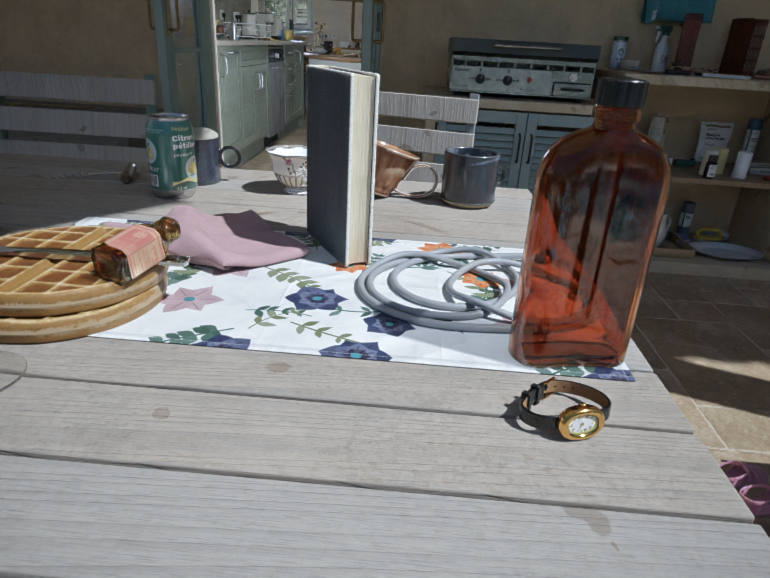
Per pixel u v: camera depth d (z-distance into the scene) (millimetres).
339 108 567
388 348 459
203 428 356
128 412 367
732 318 2341
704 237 3049
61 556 266
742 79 2405
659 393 423
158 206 791
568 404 403
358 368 431
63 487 305
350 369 429
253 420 367
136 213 759
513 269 618
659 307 2403
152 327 469
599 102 377
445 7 2872
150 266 473
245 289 549
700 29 2834
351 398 395
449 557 277
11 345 434
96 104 3185
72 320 439
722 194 3152
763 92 2930
